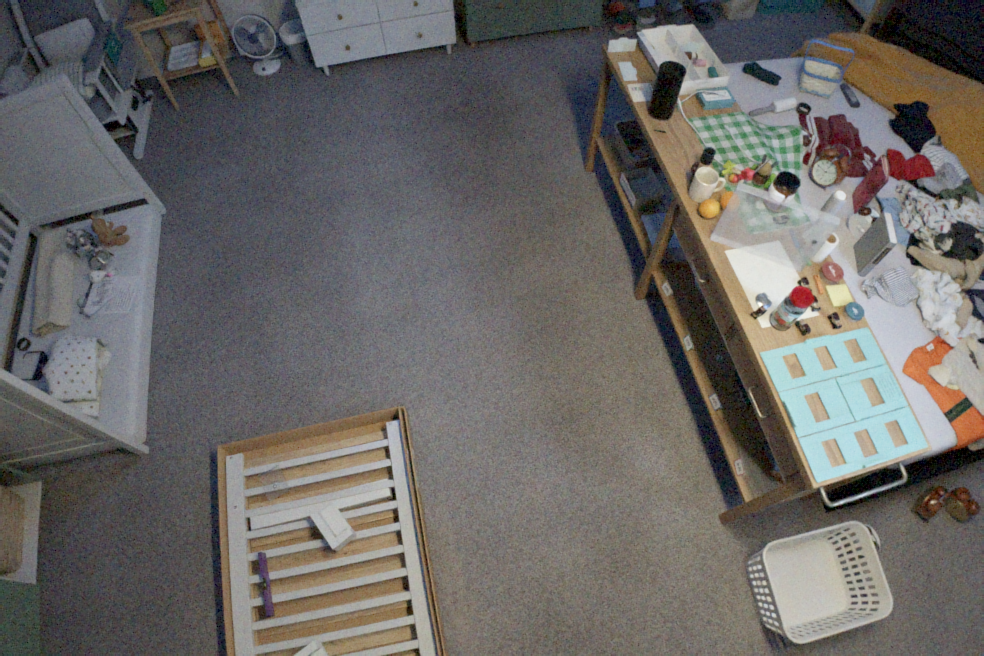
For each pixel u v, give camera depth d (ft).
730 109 6.782
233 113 10.371
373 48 10.324
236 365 7.944
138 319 7.860
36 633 5.922
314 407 7.641
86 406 6.928
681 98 6.868
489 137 9.909
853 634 6.207
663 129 6.613
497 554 6.753
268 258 8.786
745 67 7.740
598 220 9.033
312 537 6.824
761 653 6.169
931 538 6.672
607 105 10.260
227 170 9.682
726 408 6.731
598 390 7.700
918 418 5.460
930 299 5.876
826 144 7.118
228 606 6.170
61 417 5.833
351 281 8.564
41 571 6.605
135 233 8.556
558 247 8.801
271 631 6.291
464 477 7.182
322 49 10.076
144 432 7.364
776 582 6.515
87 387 6.869
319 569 6.409
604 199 9.230
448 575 6.650
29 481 6.741
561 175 9.479
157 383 7.829
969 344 5.770
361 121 10.155
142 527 6.902
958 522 6.743
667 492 7.059
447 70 10.772
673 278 7.583
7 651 5.322
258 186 9.485
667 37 7.290
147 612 6.426
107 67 8.721
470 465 7.251
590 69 10.739
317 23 9.582
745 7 11.323
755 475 6.354
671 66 6.290
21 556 6.329
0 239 8.333
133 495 7.091
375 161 9.688
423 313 8.291
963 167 6.956
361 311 8.320
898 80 7.452
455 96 10.417
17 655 5.468
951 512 6.727
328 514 6.617
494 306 8.330
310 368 7.908
